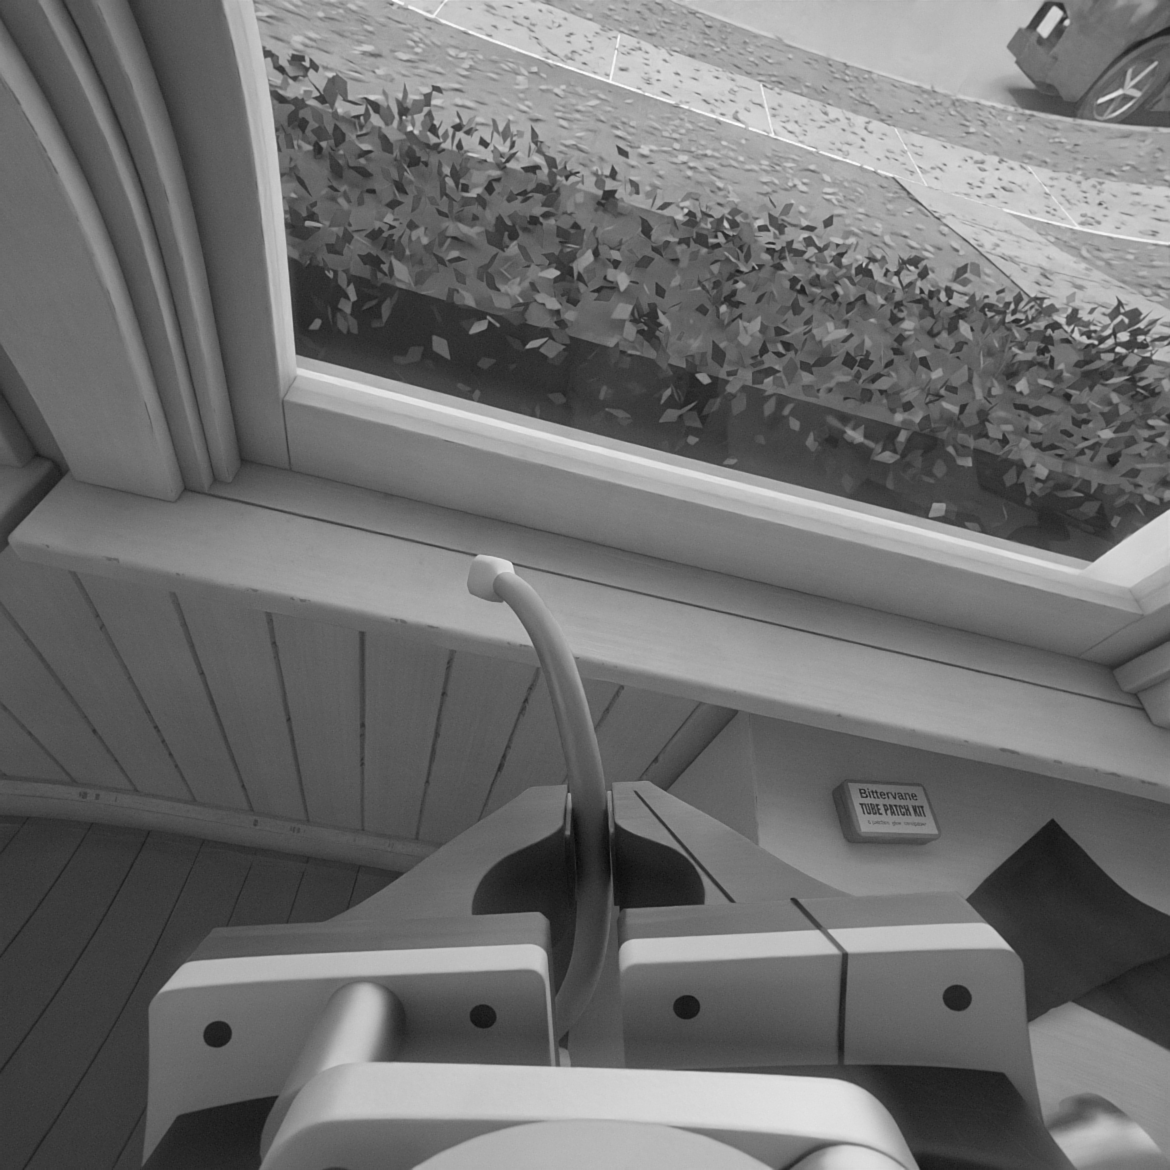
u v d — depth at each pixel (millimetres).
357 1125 56
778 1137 56
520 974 74
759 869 109
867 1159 55
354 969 75
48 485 482
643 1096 59
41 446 476
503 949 77
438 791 903
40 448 478
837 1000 74
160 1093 76
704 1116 57
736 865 110
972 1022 74
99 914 1010
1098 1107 466
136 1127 907
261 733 810
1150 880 612
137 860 1058
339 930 82
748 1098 59
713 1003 74
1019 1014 74
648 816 131
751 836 555
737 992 74
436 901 105
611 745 757
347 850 1076
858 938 75
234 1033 75
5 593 623
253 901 1063
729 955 74
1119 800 658
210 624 635
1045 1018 515
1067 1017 521
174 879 1055
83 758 921
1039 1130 70
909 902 81
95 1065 928
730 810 633
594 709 697
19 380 434
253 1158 71
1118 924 568
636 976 74
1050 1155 69
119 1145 899
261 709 761
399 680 685
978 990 74
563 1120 51
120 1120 908
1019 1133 70
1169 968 566
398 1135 56
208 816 1023
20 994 955
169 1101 76
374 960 77
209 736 830
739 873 108
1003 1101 72
